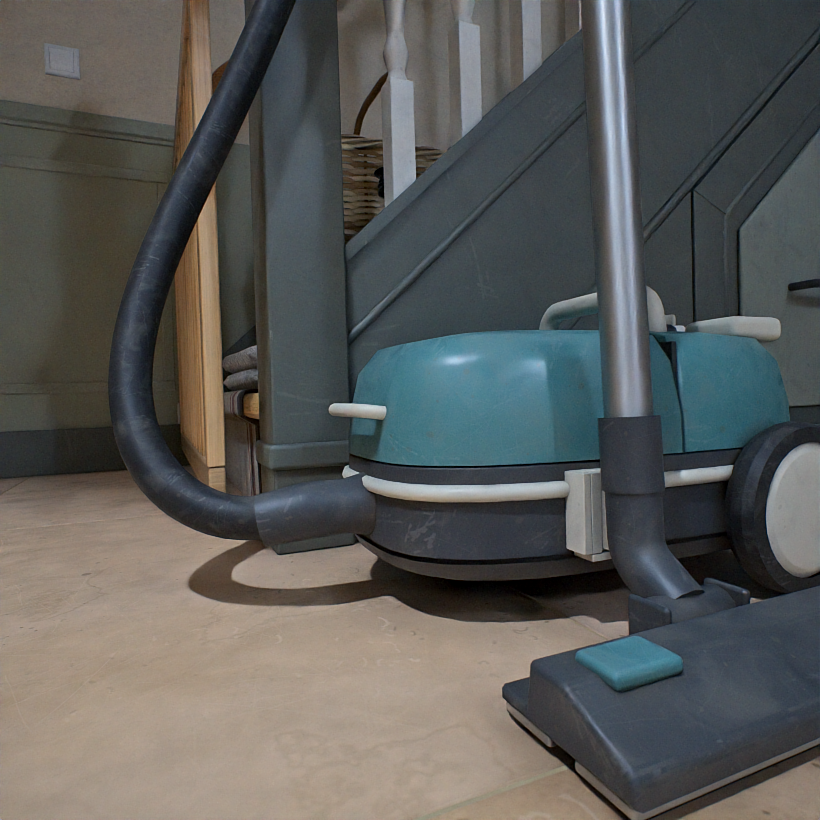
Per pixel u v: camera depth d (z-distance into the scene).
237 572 0.611
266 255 0.664
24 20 1.501
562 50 0.833
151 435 0.505
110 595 0.550
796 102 1.056
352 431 0.546
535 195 0.825
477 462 0.431
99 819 0.254
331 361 0.694
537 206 0.827
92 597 0.546
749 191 1.027
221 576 0.599
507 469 0.432
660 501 0.394
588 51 0.408
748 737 0.259
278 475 0.670
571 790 0.263
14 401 1.498
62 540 0.780
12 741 0.315
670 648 0.305
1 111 1.469
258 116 0.676
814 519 0.487
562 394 0.443
